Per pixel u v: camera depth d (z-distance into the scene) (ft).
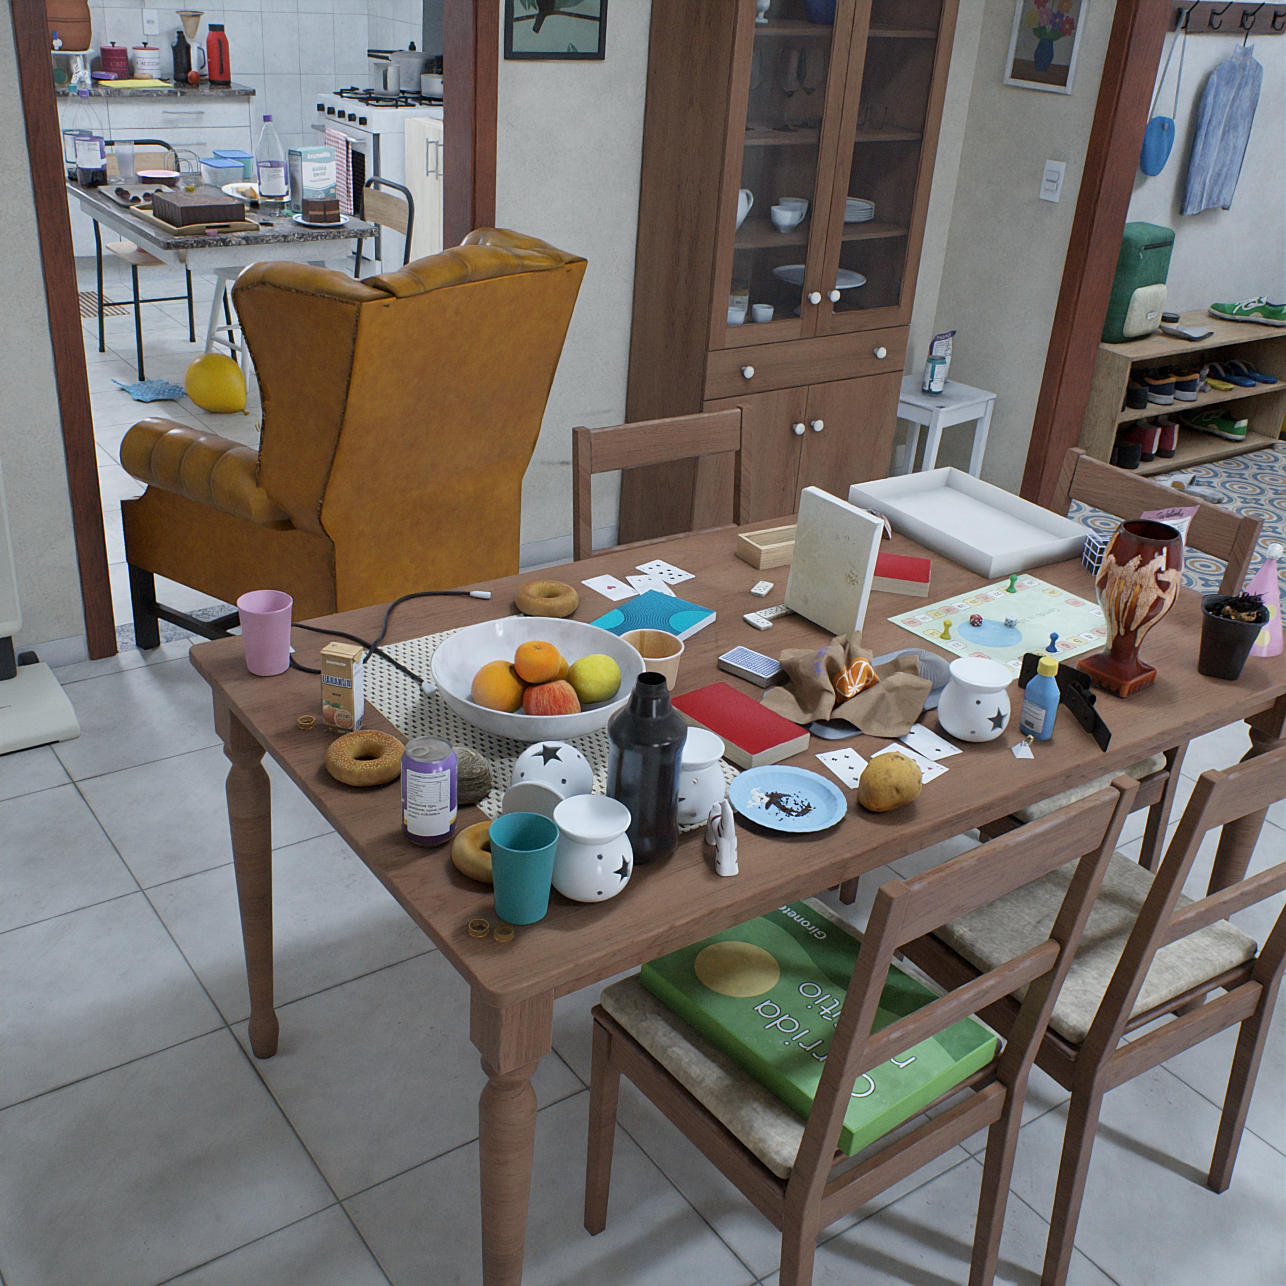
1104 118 13.862
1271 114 18.275
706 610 7.571
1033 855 5.257
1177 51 16.765
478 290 9.988
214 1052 8.011
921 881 4.853
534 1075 8.006
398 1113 7.693
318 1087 7.824
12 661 10.985
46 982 8.434
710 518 13.721
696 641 7.364
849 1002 5.038
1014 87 14.680
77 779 10.352
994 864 5.094
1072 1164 6.601
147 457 10.792
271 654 6.691
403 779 5.494
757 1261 6.989
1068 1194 6.662
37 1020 8.151
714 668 7.109
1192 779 11.350
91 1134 7.437
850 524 7.248
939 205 15.537
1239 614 7.201
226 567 11.175
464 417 10.740
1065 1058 6.527
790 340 13.428
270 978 7.784
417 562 11.107
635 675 6.453
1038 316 15.032
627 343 13.858
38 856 9.511
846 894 9.560
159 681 11.698
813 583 7.549
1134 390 17.244
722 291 12.697
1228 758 11.685
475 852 5.399
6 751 10.542
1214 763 11.598
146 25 23.496
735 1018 6.149
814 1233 5.657
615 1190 7.321
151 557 11.679
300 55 25.136
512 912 5.181
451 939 5.116
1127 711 6.981
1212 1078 8.336
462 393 10.544
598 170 12.902
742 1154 5.803
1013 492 15.800
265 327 9.813
